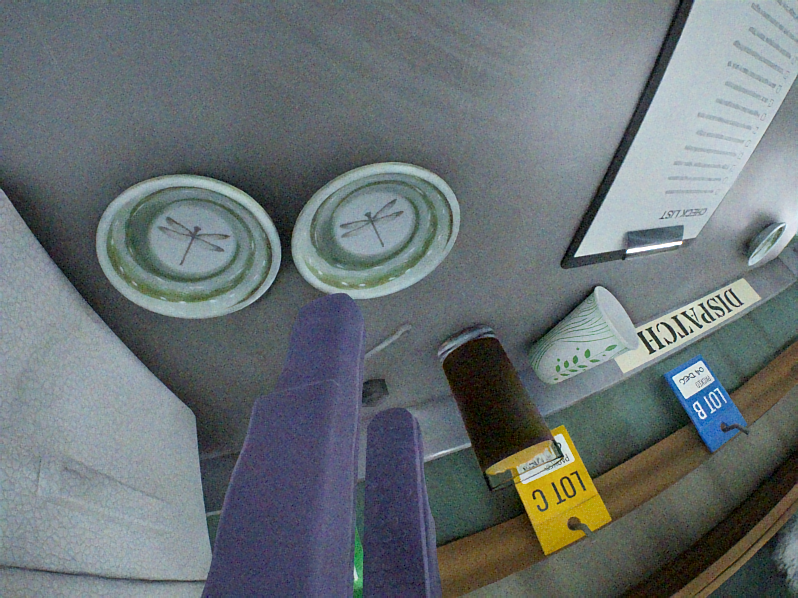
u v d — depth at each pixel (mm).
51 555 96
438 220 223
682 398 425
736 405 443
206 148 158
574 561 356
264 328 266
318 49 144
